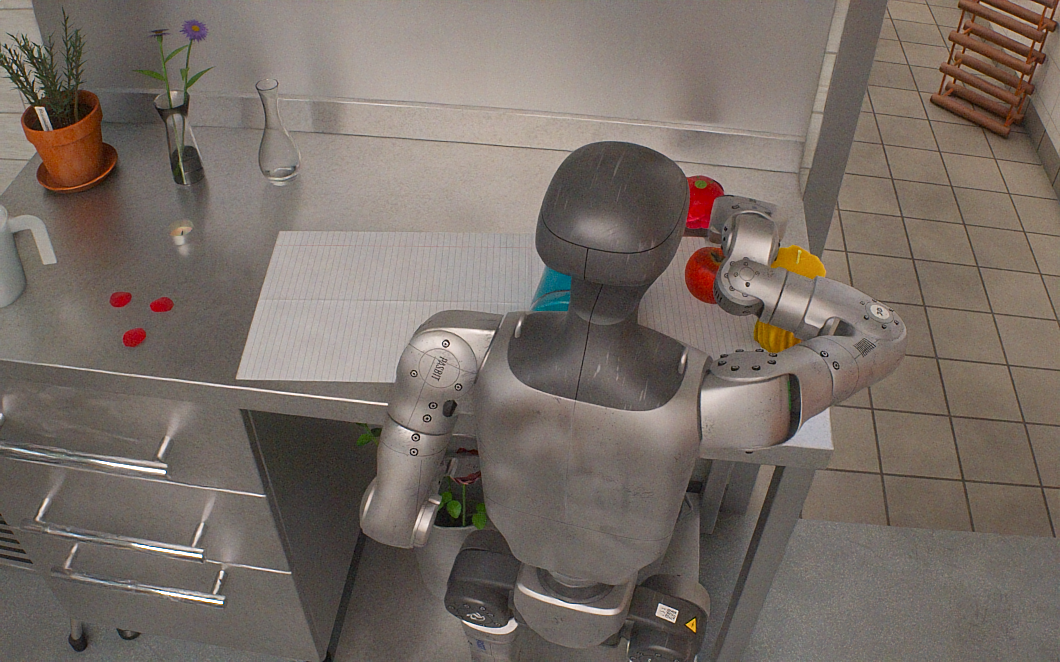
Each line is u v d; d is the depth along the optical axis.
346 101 1.457
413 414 0.899
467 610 1.184
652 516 0.903
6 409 1.241
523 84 1.416
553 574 1.072
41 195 1.381
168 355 1.154
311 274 1.264
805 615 1.920
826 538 2.054
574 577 1.060
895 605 1.936
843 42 1.309
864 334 0.938
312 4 1.356
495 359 0.858
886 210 2.894
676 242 0.738
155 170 1.427
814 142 1.433
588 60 1.376
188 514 1.362
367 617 1.799
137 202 1.370
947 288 2.647
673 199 0.731
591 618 1.085
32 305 1.211
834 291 0.963
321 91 1.460
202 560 1.335
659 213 0.714
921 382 2.388
